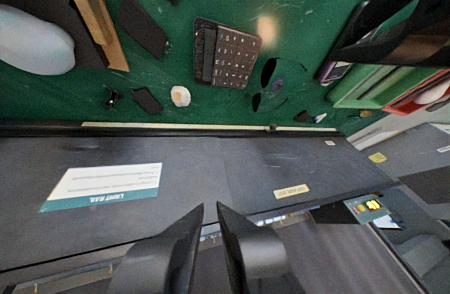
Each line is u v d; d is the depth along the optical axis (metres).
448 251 3.107
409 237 3.839
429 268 2.723
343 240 0.532
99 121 0.309
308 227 0.537
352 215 0.367
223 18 0.193
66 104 0.261
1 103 0.236
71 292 0.305
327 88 0.362
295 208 0.270
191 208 0.229
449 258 2.915
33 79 0.214
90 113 0.288
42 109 0.260
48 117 0.278
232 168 0.319
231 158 0.341
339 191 0.347
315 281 0.422
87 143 0.268
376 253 0.531
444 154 0.698
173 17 0.182
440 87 0.419
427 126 0.746
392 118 0.623
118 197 0.215
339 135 0.549
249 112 0.387
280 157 0.387
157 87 0.266
